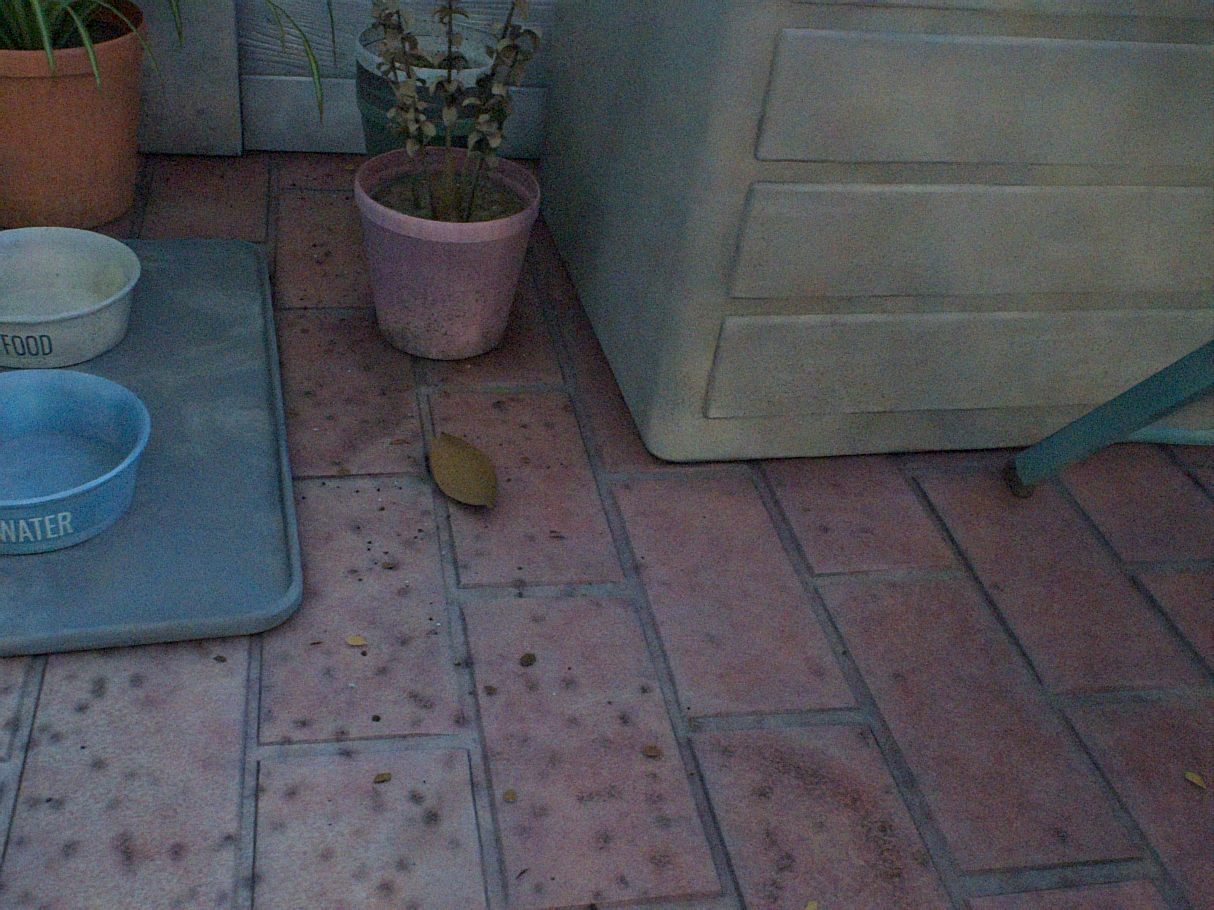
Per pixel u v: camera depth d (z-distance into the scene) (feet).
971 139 2.381
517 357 3.032
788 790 2.040
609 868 1.882
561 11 3.317
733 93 2.248
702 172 2.353
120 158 3.263
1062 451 2.593
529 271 3.397
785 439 2.754
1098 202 2.534
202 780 1.928
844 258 2.479
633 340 2.805
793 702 2.203
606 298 3.010
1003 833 2.016
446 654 2.206
